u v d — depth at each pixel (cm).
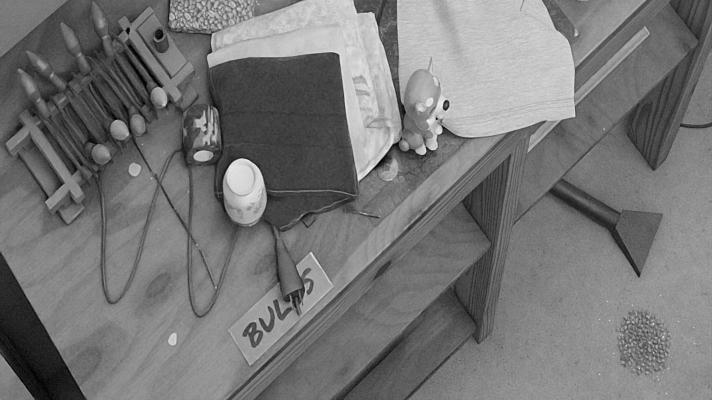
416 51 170.3
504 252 214.7
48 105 164.8
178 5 171.1
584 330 250.8
